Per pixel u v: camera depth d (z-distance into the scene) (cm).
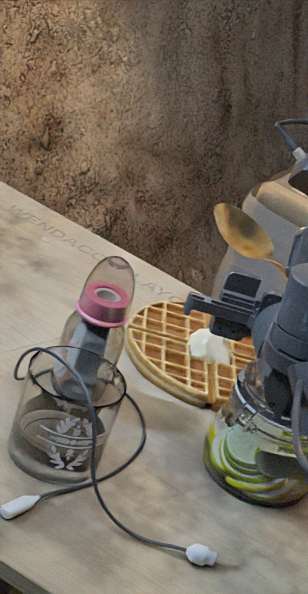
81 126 238.2
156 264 275.4
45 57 228.4
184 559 92.0
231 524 97.8
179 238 284.9
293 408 79.7
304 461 71.7
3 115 216.4
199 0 283.4
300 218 220.2
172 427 107.1
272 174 337.2
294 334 85.8
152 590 87.7
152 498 97.3
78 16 234.2
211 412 111.4
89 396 90.4
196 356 115.9
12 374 105.8
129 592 86.7
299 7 347.8
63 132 234.0
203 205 299.1
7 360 107.4
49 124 229.6
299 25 350.3
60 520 91.0
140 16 258.4
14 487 92.5
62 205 233.7
